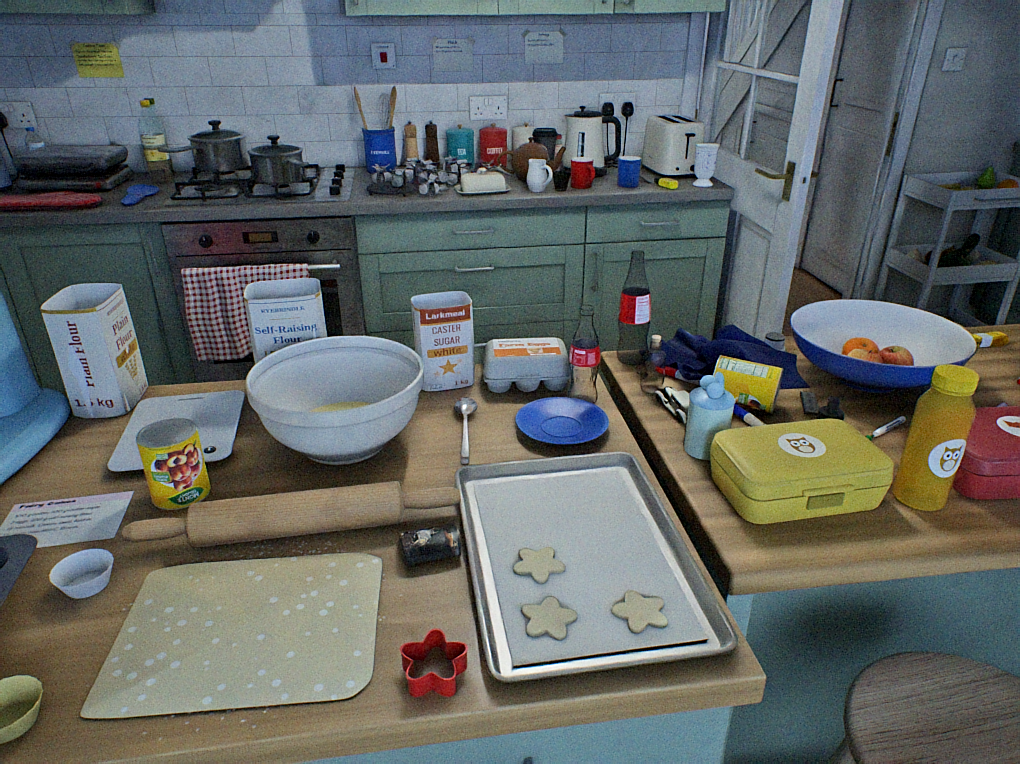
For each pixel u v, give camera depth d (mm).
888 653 1472
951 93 3221
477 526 994
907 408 1254
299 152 2513
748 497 963
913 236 3507
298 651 803
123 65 2727
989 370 1377
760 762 1574
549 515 1009
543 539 965
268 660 792
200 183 2547
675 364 1347
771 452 999
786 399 1283
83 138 2816
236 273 2458
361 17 2761
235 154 2694
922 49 3105
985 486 1014
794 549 940
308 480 1093
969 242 3371
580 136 2755
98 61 2709
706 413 1083
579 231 2654
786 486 953
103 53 2700
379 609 864
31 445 1134
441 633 801
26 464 1135
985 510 1010
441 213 2554
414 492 999
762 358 1341
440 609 864
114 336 1219
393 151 2871
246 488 1076
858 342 1350
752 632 1391
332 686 762
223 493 1066
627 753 835
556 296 2763
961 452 967
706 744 847
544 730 798
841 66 4109
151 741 717
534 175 2588
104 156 2571
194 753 710
